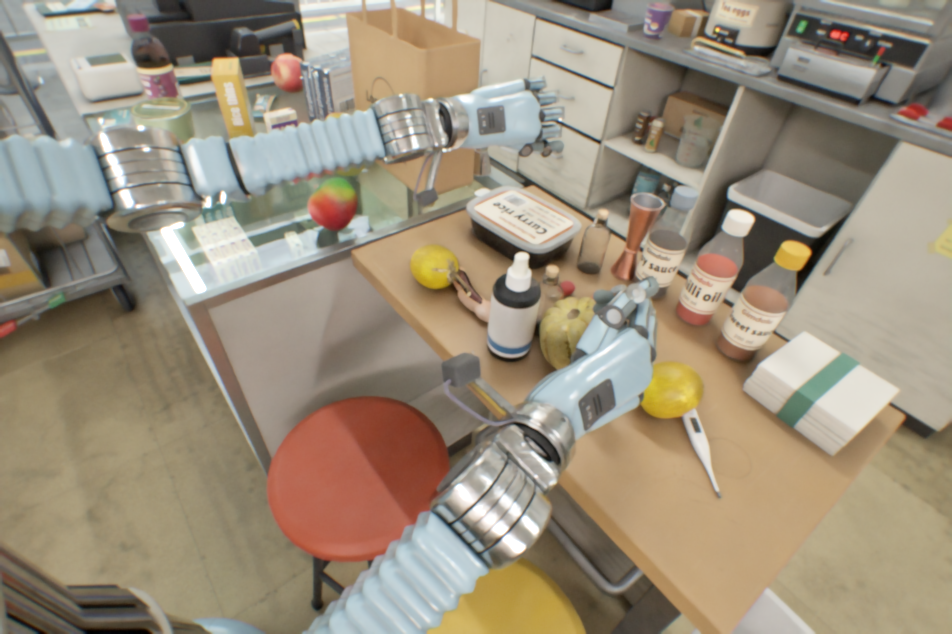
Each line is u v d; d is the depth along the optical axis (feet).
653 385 1.814
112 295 6.574
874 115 4.649
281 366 2.894
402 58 2.597
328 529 2.473
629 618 2.136
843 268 5.326
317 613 4.018
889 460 5.344
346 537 2.449
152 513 4.530
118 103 3.807
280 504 2.556
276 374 2.907
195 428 5.189
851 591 4.354
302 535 2.459
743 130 6.048
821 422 1.829
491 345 2.080
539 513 1.123
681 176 6.497
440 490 1.161
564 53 7.072
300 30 4.412
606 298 1.719
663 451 1.821
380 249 2.625
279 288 2.567
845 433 1.766
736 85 6.961
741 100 5.577
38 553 4.236
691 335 2.272
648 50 6.065
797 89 5.079
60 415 5.220
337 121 1.872
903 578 4.457
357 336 3.143
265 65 4.345
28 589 1.570
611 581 4.291
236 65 3.110
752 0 5.439
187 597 4.053
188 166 1.754
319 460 2.742
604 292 1.723
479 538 1.105
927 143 4.390
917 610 4.270
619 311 1.464
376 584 1.109
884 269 5.033
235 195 1.860
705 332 2.292
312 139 1.861
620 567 4.077
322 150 1.869
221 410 5.365
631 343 1.414
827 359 1.976
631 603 4.169
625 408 1.501
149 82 3.187
